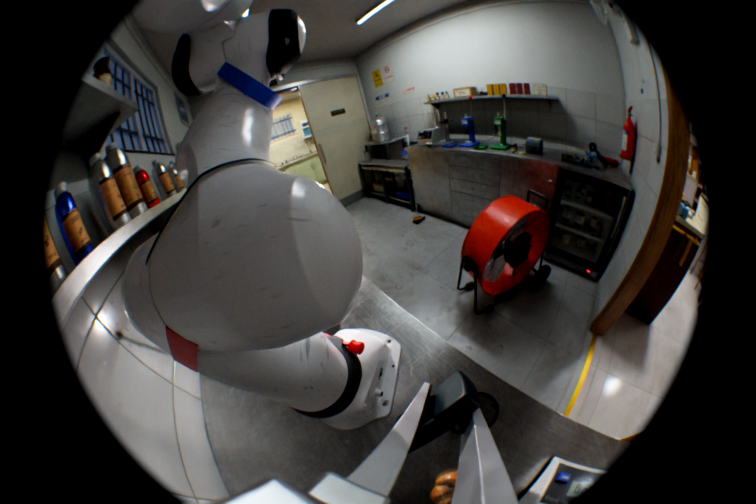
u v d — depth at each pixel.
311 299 0.076
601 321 0.625
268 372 0.135
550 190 1.122
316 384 0.153
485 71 1.386
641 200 0.407
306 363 0.155
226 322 0.067
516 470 0.086
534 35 0.754
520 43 0.916
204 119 0.120
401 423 0.053
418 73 1.984
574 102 0.874
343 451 0.192
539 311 1.040
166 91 0.688
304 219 0.079
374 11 1.122
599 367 0.479
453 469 0.133
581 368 0.565
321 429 0.231
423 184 2.272
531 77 1.071
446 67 1.671
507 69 1.201
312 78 2.325
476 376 0.265
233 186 0.084
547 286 1.169
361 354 0.275
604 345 0.560
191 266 0.063
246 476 0.110
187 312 0.063
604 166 0.785
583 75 0.645
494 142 1.690
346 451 0.192
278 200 0.079
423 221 2.418
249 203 0.077
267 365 0.139
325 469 0.159
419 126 2.498
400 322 0.412
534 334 0.927
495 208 1.000
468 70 1.513
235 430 0.205
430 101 1.935
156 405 0.106
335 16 1.141
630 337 0.429
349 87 2.671
